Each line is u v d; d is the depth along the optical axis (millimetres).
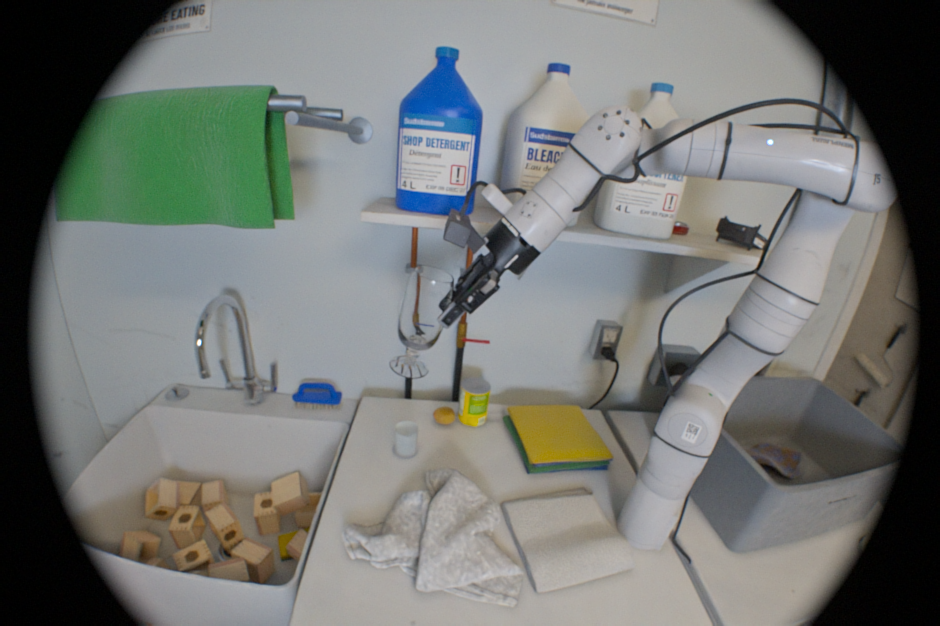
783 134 391
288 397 1130
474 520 652
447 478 746
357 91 820
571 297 1063
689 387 623
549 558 639
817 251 454
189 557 848
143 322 1026
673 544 739
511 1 756
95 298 984
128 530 880
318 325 1061
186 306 1014
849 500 672
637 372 1183
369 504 733
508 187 738
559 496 783
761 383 954
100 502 791
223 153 479
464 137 661
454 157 672
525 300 1060
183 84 778
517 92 839
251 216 516
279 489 1057
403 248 981
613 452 945
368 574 604
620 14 769
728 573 651
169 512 948
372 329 1075
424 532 630
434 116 642
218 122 463
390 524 660
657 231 745
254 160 487
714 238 911
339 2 737
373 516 709
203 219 525
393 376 1144
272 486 1068
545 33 787
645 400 1233
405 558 623
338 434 1074
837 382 2033
